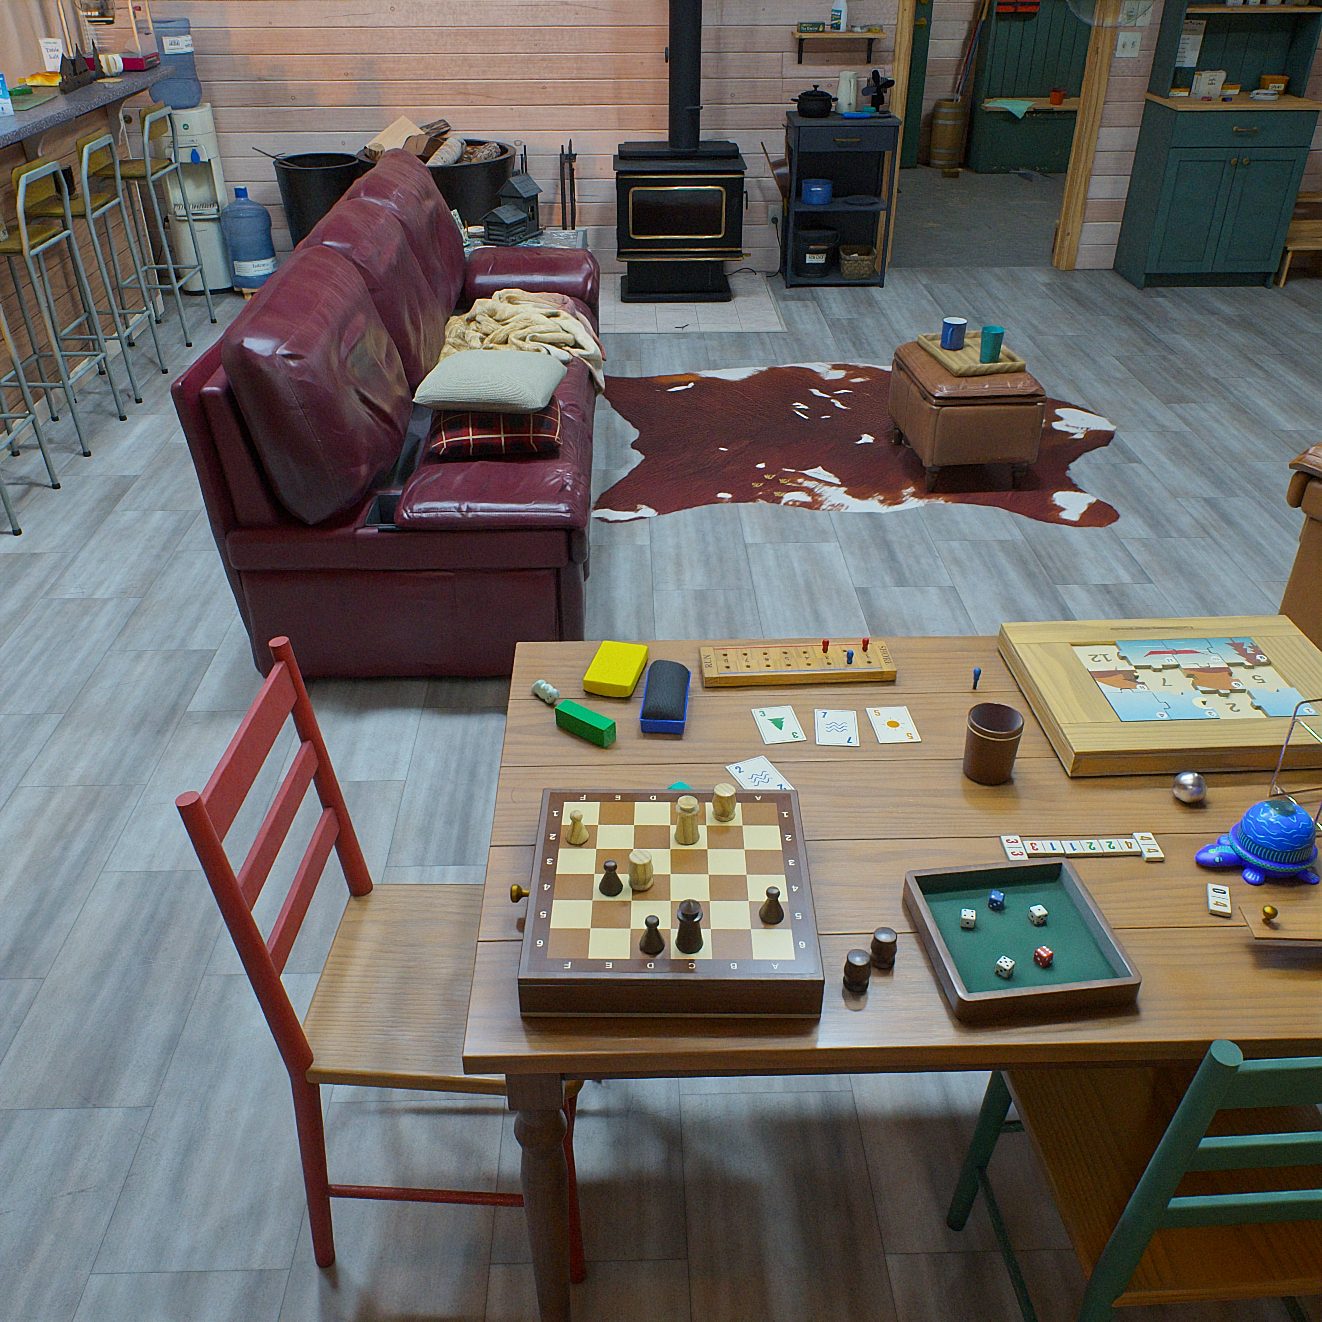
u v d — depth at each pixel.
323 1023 1.717
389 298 3.635
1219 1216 1.296
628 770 1.724
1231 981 1.389
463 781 2.905
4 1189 1.994
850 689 1.897
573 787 1.691
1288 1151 1.215
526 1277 1.867
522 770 1.724
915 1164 2.031
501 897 1.507
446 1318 1.813
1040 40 9.000
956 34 8.979
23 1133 2.084
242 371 2.760
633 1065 1.315
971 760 1.689
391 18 6.054
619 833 1.513
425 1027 1.710
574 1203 1.769
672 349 5.632
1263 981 1.389
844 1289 1.850
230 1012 2.308
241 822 2.779
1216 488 4.317
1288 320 5.995
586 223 6.599
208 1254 1.899
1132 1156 1.534
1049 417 4.888
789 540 3.978
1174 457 4.553
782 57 6.198
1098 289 6.464
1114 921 1.470
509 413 3.372
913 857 1.568
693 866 1.461
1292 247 6.365
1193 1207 1.282
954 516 4.128
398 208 4.103
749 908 1.401
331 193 6.064
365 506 3.107
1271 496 4.260
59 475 4.430
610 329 5.874
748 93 6.277
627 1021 1.341
